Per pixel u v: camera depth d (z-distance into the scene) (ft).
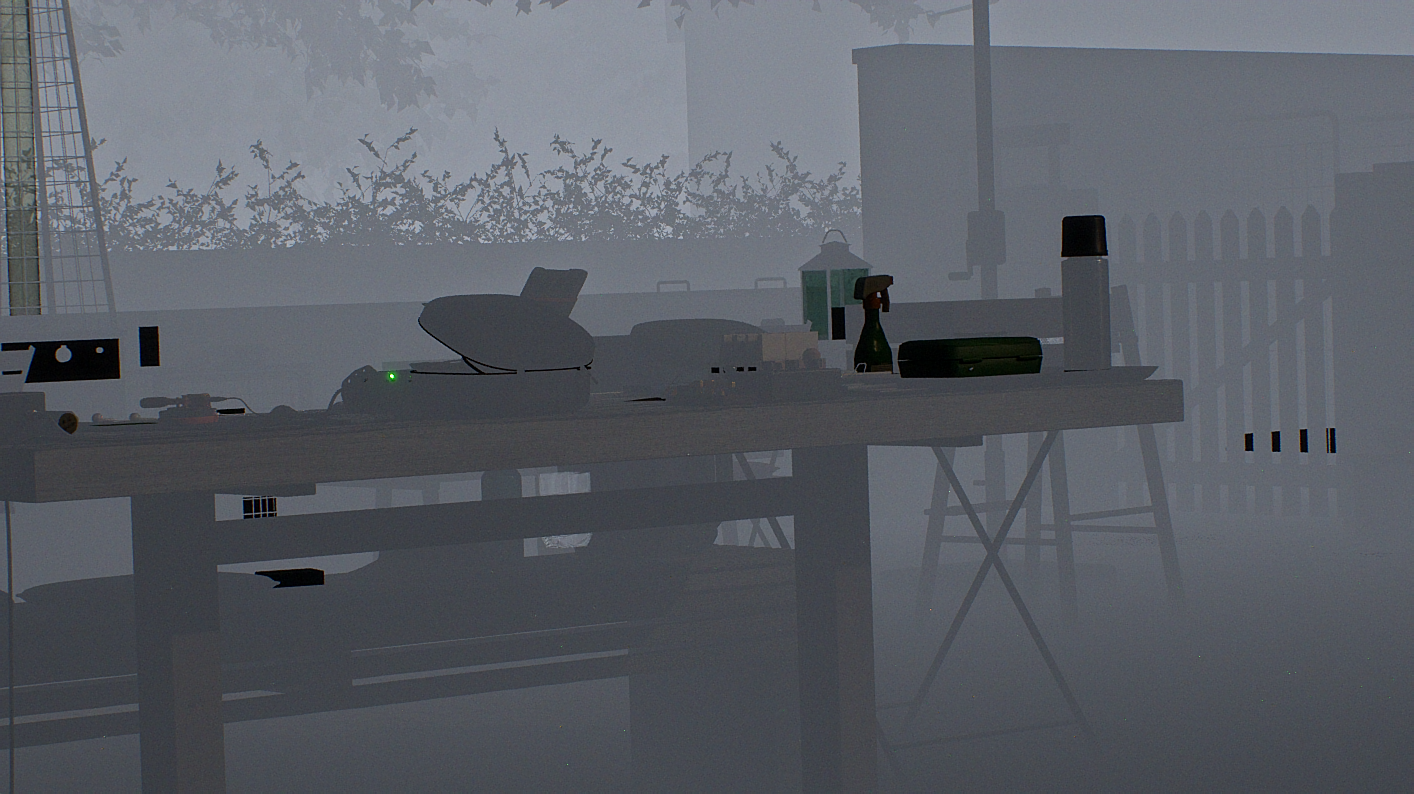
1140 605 32.613
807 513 18.678
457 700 26.865
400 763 23.320
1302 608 31.872
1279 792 20.726
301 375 39.241
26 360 29.126
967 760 22.560
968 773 22.039
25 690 19.359
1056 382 18.259
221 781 16.344
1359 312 39.614
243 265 55.612
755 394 17.103
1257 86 49.825
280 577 19.631
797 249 61.706
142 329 39.141
